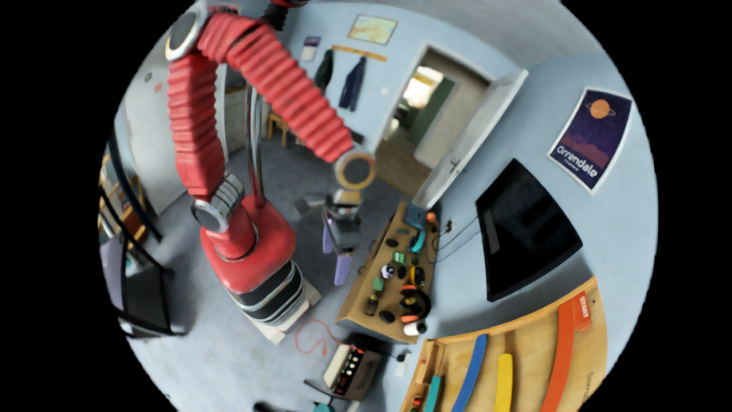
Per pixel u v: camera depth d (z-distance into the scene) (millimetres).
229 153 1591
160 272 387
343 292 1234
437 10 648
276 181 1677
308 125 188
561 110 349
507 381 161
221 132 1181
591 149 190
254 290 454
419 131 4135
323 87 1746
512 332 292
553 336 158
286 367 669
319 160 2233
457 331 524
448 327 589
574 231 211
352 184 265
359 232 303
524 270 339
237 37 59
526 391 103
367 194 2142
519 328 278
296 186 1755
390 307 754
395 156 3289
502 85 841
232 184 292
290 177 1804
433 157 3472
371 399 558
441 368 422
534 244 344
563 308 162
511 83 651
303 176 1901
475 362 295
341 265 329
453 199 1431
